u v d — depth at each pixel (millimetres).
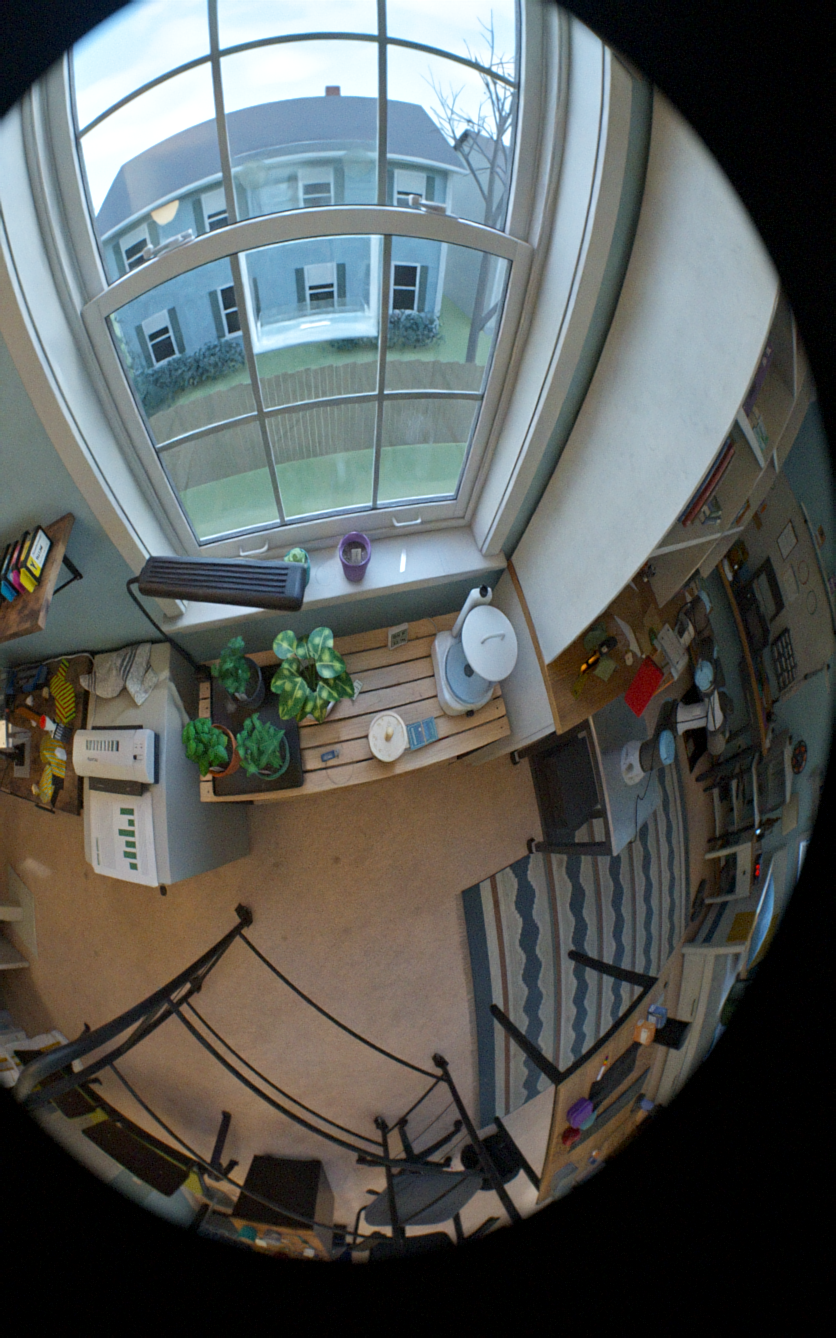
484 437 643
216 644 955
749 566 659
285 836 1231
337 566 813
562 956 817
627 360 290
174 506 635
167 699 775
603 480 431
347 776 786
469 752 1090
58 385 268
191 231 282
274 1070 675
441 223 304
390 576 797
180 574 410
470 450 678
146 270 274
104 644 827
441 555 820
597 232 186
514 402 540
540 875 1050
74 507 438
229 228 277
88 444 365
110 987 722
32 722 667
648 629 712
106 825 598
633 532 371
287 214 282
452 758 1227
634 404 306
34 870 903
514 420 555
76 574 558
